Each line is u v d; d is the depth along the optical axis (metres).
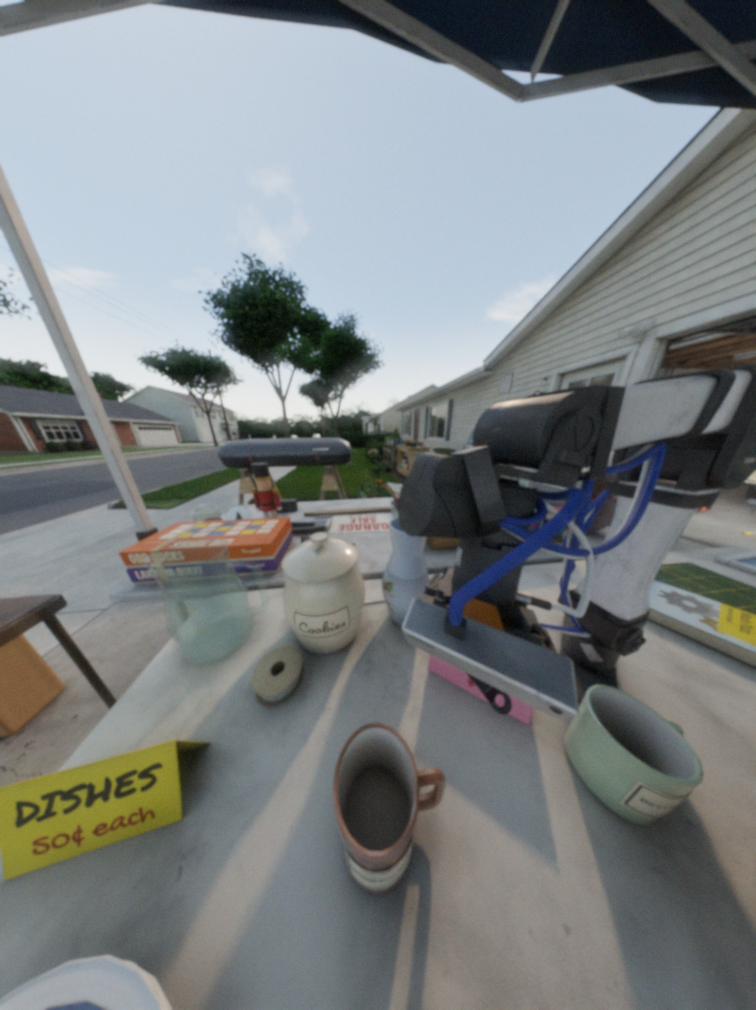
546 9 0.475
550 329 3.535
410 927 0.180
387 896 0.192
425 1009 0.154
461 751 0.278
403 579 0.399
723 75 0.547
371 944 0.174
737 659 0.380
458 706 0.323
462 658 0.120
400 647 0.413
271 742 0.289
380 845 0.212
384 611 0.497
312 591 0.346
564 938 0.175
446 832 0.222
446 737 0.291
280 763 0.270
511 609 0.176
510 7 0.470
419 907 0.187
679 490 0.239
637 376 2.513
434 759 0.271
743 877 0.198
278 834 0.222
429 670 0.372
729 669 0.367
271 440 2.589
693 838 0.217
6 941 0.177
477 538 0.186
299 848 0.215
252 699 0.336
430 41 0.457
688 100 0.558
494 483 0.145
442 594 0.193
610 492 0.295
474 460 0.146
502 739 0.288
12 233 0.468
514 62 0.497
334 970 0.166
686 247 2.117
